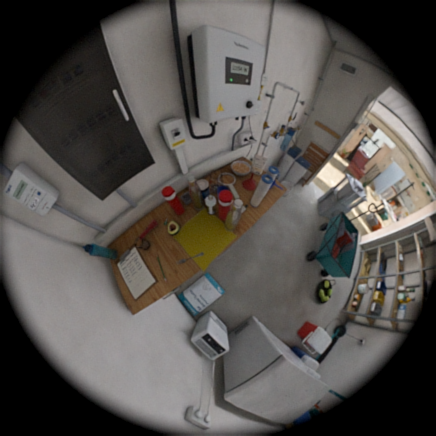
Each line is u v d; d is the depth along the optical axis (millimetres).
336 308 845
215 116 372
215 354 502
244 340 650
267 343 475
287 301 1058
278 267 1289
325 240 1106
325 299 931
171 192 499
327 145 1197
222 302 1112
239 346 601
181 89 271
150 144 402
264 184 508
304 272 1219
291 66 326
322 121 1010
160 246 593
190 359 419
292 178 1671
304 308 970
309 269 1230
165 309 769
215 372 393
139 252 566
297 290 1112
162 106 303
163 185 614
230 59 177
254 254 1388
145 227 647
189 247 592
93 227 386
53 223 197
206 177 838
